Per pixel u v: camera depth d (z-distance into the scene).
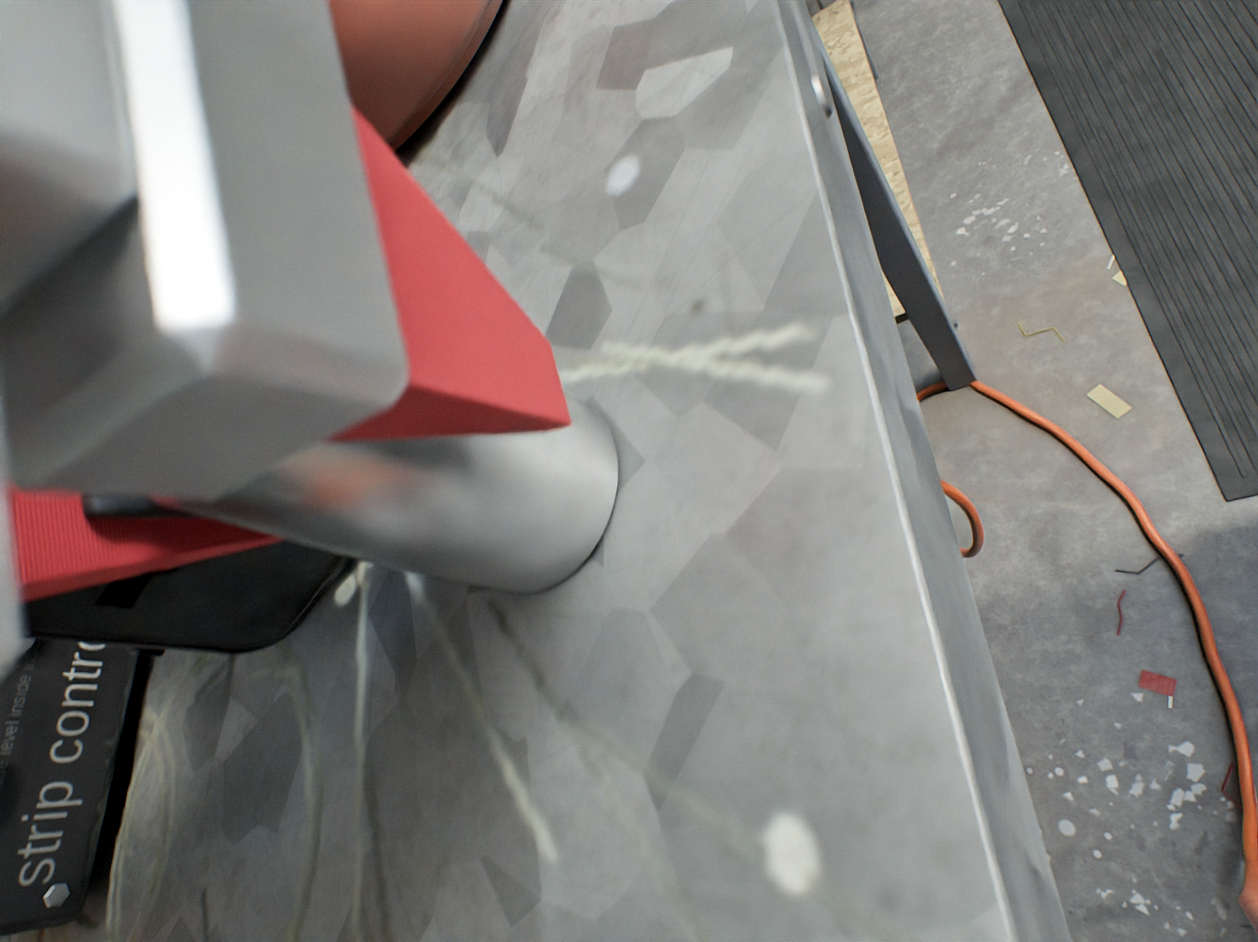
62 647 0.146
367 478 0.065
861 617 0.069
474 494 0.074
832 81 0.475
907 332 0.963
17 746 0.136
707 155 0.101
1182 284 0.781
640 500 0.090
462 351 0.053
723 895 0.070
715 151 0.100
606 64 0.122
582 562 0.092
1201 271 0.775
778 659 0.073
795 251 0.087
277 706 0.127
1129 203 0.838
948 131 1.013
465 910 0.088
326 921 0.103
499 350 0.062
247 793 0.124
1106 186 0.859
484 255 0.128
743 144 0.097
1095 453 0.789
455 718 0.099
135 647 0.114
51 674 0.143
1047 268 0.877
